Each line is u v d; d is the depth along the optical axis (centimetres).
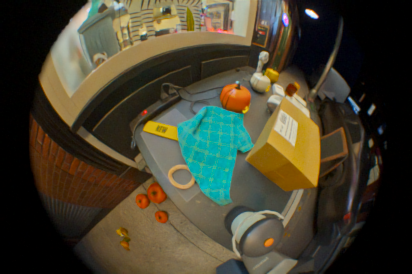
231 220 15.9
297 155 15.1
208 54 43.7
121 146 39.5
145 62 24.6
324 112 142.2
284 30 68.3
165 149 29.3
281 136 17.6
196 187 23.9
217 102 41.1
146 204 71.0
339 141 32.8
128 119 35.6
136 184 82.9
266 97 45.8
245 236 7.9
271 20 51.6
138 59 22.5
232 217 16.4
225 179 24.3
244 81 51.3
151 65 27.4
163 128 32.4
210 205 21.5
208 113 33.9
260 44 111.9
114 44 19.0
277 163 18.2
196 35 29.5
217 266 35.5
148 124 33.4
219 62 52.8
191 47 32.6
